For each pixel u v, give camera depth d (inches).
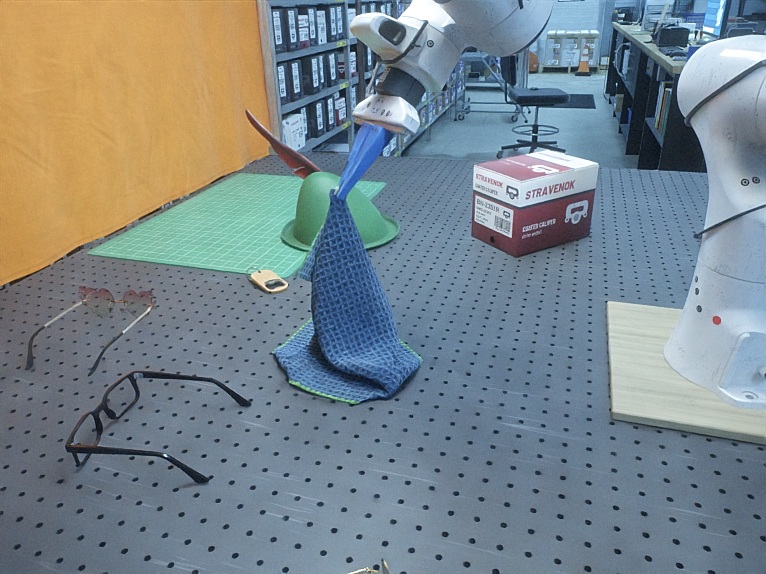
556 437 25.40
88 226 47.84
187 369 30.95
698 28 274.49
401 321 34.89
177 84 56.16
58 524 21.88
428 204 54.35
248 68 67.85
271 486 23.31
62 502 22.85
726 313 26.14
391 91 26.97
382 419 26.83
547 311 35.47
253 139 70.64
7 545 21.08
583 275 39.82
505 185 41.74
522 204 41.06
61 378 30.53
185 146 58.27
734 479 22.92
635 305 34.78
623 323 32.94
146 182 53.72
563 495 22.49
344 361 29.31
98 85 46.80
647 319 33.26
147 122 53.15
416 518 21.67
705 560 19.71
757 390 26.50
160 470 24.29
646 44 179.14
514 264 41.76
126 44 49.52
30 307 37.90
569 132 241.53
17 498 23.10
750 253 24.73
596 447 24.77
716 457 24.03
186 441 25.85
